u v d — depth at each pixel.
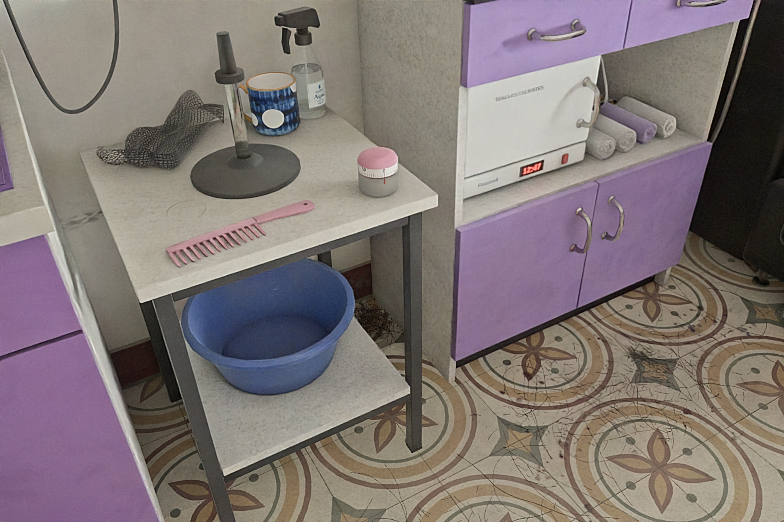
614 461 1.371
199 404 1.035
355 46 1.426
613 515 1.272
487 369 1.590
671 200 1.597
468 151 1.289
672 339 1.658
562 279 1.538
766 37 1.623
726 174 1.842
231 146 1.167
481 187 1.359
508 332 1.539
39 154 1.220
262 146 1.157
